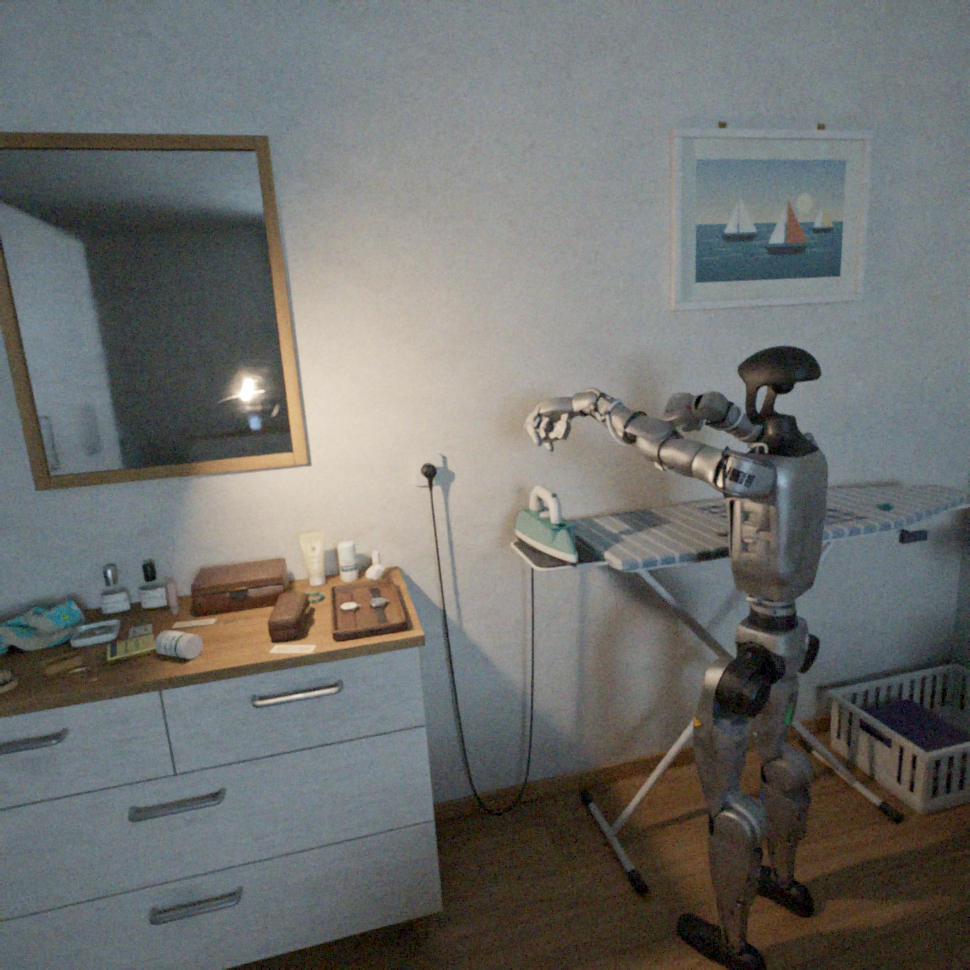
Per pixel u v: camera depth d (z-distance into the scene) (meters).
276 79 1.425
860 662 2.169
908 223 1.893
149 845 1.236
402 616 1.320
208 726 1.221
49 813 1.179
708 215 1.726
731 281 1.779
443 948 1.475
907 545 2.123
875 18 1.746
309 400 1.571
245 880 1.299
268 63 1.416
